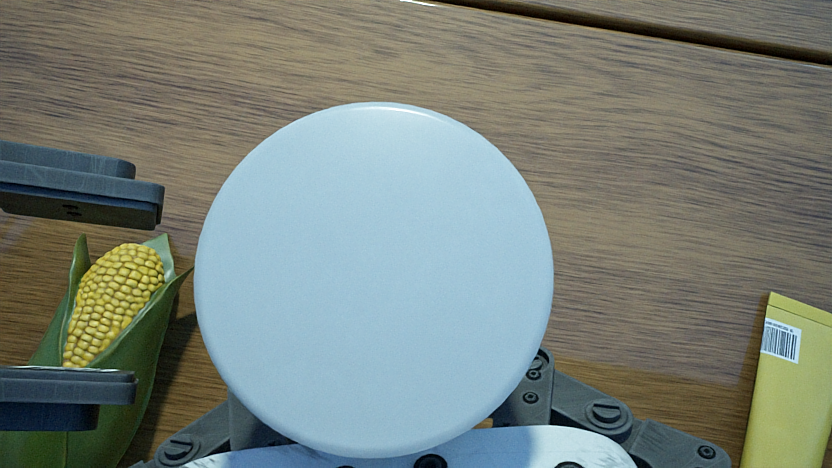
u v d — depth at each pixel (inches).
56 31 15.48
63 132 15.16
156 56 15.40
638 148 15.11
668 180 15.01
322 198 4.36
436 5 15.58
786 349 14.10
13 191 5.86
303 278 4.24
